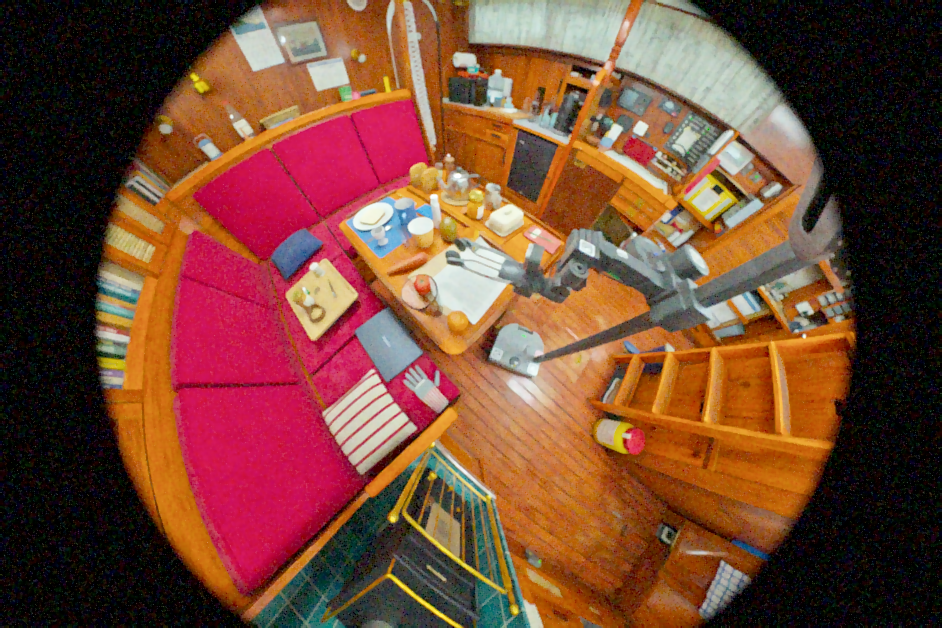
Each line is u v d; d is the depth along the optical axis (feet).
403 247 1.962
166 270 0.846
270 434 1.130
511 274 1.150
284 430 1.297
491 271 1.893
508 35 2.266
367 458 1.622
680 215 3.706
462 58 3.019
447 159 2.211
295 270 2.663
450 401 2.260
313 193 2.918
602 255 0.943
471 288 1.790
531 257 0.922
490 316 1.706
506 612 0.497
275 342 2.022
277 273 2.754
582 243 0.890
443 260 1.904
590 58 1.971
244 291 1.922
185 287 0.978
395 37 2.540
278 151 1.950
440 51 2.776
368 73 2.379
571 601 1.323
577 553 2.248
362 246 1.940
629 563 2.015
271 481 0.843
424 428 2.100
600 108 2.625
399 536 0.790
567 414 3.561
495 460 3.111
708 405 1.452
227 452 0.699
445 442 2.643
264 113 1.657
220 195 1.576
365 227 2.006
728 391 1.618
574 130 2.834
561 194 4.337
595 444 3.294
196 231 1.345
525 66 3.096
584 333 4.375
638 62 1.502
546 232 2.219
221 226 1.884
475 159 5.503
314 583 0.613
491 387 3.700
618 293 5.050
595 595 1.622
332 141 2.528
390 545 0.740
